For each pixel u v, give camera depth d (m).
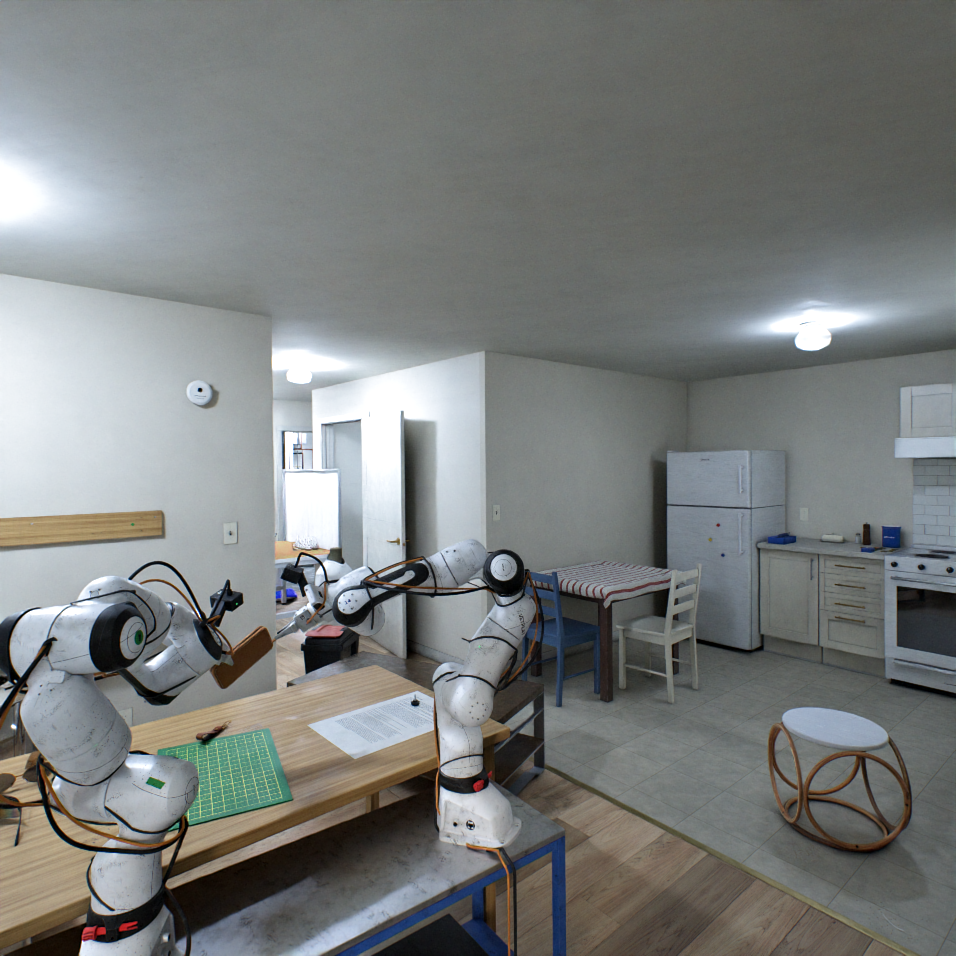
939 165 1.723
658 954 1.950
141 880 1.087
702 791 2.906
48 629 0.949
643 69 1.288
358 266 2.522
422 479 4.989
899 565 4.220
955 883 2.277
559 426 4.899
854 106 1.433
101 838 1.330
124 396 2.895
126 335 2.899
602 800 2.833
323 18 1.136
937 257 2.491
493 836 1.469
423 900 1.287
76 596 2.778
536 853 1.475
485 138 1.549
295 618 1.623
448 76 1.304
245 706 2.048
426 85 1.334
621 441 5.438
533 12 1.124
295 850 1.458
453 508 4.681
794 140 1.577
